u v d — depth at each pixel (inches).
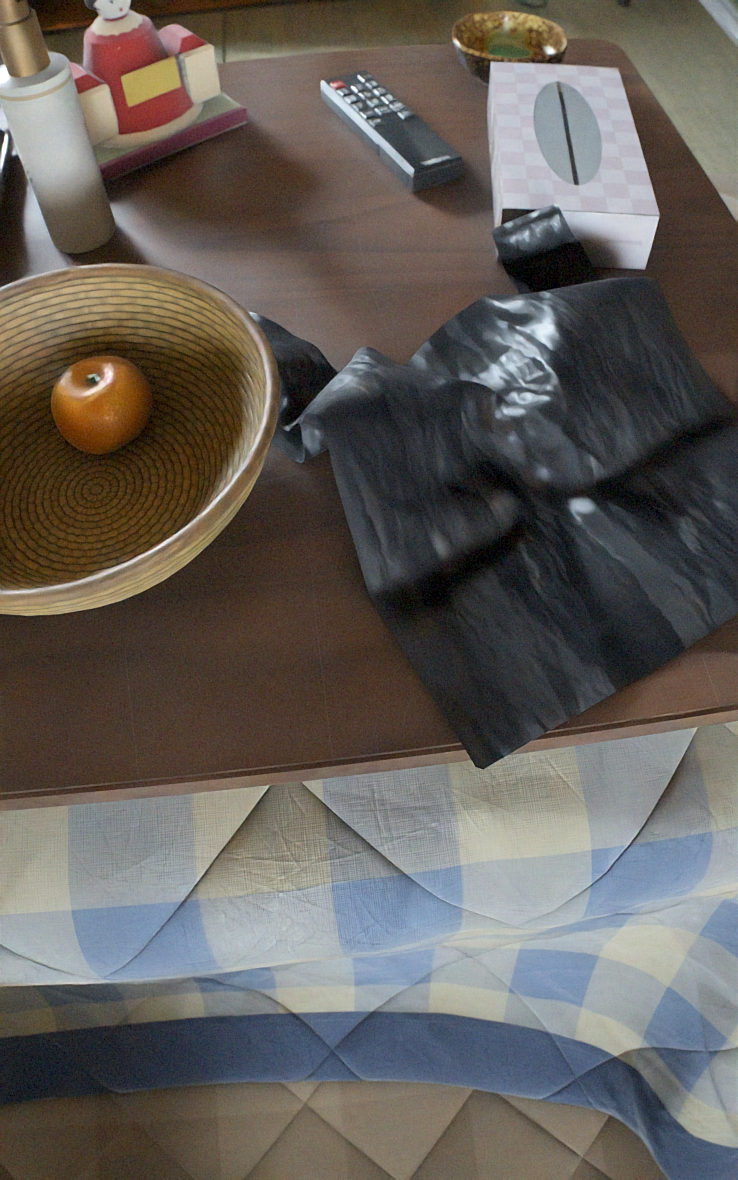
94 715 17.39
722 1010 23.30
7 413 20.61
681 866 17.46
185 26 69.33
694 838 17.32
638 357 21.00
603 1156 25.74
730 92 61.68
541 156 24.49
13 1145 26.13
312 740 17.02
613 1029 26.59
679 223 25.77
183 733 17.15
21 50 20.34
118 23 25.66
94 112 26.36
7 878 16.86
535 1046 26.97
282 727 17.18
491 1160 25.84
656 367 21.05
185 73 27.42
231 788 17.33
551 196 23.36
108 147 27.84
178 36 27.05
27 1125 26.50
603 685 17.22
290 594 18.84
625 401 20.58
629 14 69.27
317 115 29.59
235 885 16.93
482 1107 26.76
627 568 18.43
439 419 19.54
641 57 64.66
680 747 17.97
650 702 17.24
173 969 17.82
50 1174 25.66
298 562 19.28
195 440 20.53
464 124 29.04
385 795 17.67
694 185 26.92
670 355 21.13
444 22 68.23
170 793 17.19
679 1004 24.55
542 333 20.86
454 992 27.73
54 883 16.84
